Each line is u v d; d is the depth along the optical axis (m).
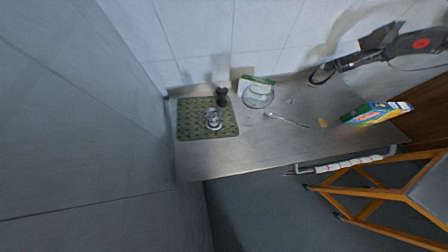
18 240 0.114
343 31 0.513
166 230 0.359
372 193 0.628
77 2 0.255
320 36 0.515
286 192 1.158
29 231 0.121
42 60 0.169
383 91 1.107
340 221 1.047
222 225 1.034
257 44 0.499
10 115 0.128
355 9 0.443
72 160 0.173
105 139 0.235
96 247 0.174
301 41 0.521
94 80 0.246
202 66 0.548
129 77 0.379
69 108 0.186
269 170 1.259
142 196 0.296
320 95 0.655
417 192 0.509
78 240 0.156
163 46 0.445
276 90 0.674
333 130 0.547
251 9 0.390
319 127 0.555
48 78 0.170
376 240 0.985
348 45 0.582
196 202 0.777
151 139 0.414
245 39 0.473
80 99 0.207
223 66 0.567
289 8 0.405
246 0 0.368
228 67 0.577
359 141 0.520
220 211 1.083
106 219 0.197
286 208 1.094
